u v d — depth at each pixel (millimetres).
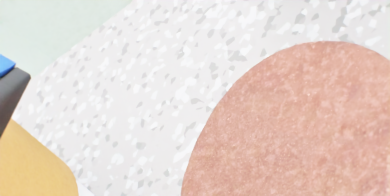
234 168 192
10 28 869
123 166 238
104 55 272
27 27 872
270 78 199
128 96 253
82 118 262
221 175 194
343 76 185
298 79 193
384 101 174
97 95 263
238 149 194
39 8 858
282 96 194
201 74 236
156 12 265
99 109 259
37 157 207
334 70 188
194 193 197
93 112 260
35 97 286
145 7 270
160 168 228
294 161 182
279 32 224
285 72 197
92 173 245
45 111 278
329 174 174
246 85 203
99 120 256
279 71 199
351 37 207
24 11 857
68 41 894
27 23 869
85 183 245
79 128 261
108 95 259
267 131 191
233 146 196
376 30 202
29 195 198
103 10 872
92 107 262
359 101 178
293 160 182
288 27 223
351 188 169
